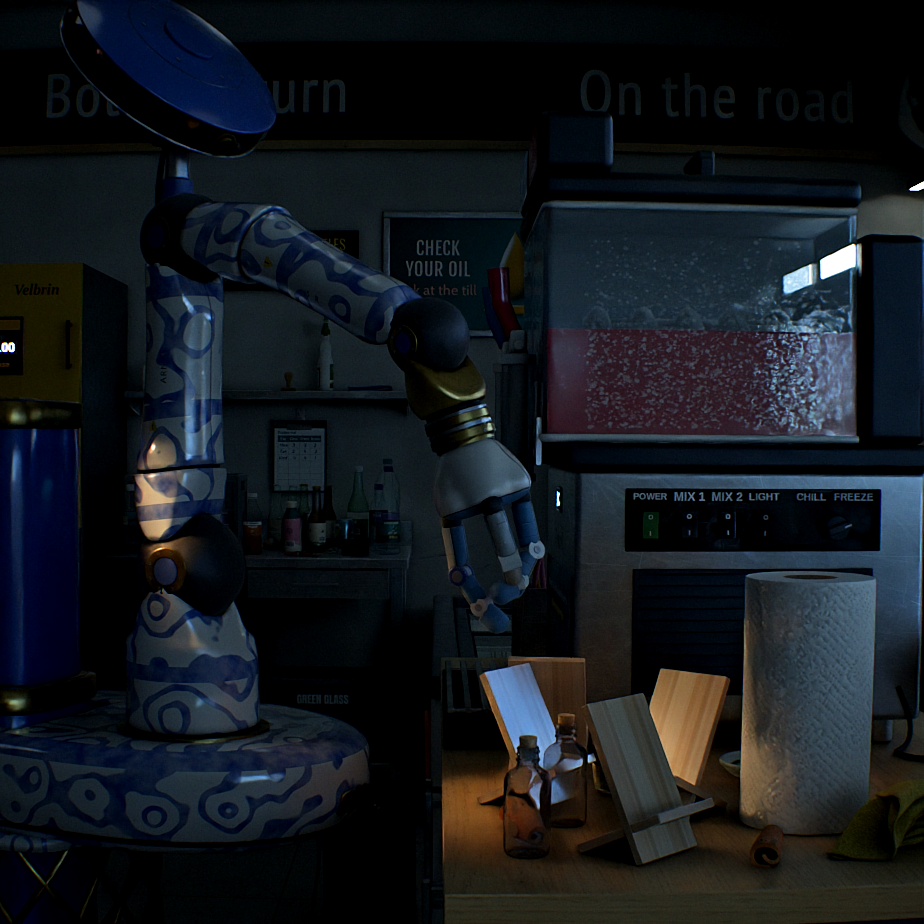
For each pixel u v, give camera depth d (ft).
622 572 5.398
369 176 17.927
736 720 5.424
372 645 18.087
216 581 4.881
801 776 4.199
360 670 17.527
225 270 4.740
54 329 15.406
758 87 17.867
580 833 4.265
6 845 4.848
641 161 17.976
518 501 4.437
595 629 5.402
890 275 5.384
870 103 17.942
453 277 17.951
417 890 13.331
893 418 5.399
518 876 3.828
